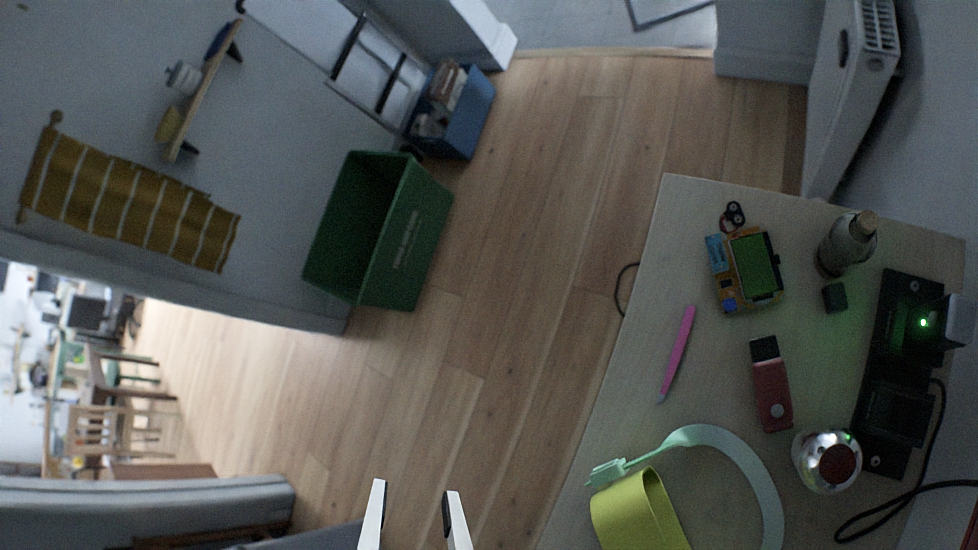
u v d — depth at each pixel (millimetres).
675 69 1306
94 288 4096
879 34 356
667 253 367
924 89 327
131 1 844
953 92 252
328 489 1676
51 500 876
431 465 1433
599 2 1563
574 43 1578
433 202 1591
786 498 255
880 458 215
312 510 1699
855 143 547
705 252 348
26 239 764
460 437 1403
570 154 1458
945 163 278
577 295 1314
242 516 1564
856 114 486
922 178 338
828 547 221
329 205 1626
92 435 2109
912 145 372
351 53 1548
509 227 1520
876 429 208
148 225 1014
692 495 298
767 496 261
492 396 1381
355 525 1415
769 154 1070
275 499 1691
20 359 3319
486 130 1706
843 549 213
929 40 297
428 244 1631
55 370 3636
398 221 1453
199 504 1364
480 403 1397
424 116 1637
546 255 1410
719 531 276
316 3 1351
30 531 783
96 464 2248
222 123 1213
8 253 725
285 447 1904
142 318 3861
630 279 1232
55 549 854
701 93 1235
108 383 2866
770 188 1051
